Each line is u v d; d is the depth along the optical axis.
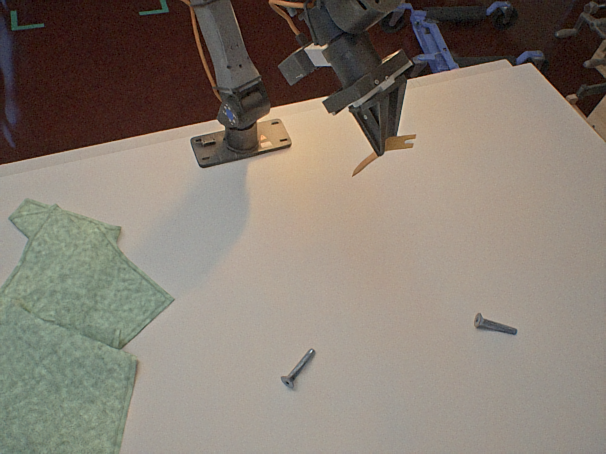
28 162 0.939
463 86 1.156
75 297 0.765
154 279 0.823
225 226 0.892
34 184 0.908
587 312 0.854
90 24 2.435
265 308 0.811
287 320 0.802
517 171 1.022
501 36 2.654
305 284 0.840
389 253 0.888
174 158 0.968
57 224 0.843
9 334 0.724
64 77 2.218
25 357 0.716
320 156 1.002
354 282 0.850
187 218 0.894
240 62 0.845
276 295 0.825
